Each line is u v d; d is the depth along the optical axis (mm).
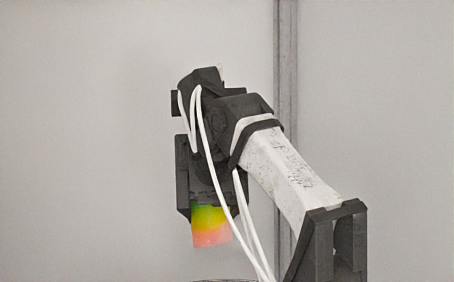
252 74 2345
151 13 2177
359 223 1351
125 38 2150
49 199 2105
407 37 2049
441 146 2002
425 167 2046
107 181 2174
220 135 1467
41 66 2054
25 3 2017
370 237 2210
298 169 1389
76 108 2110
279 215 2427
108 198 2181
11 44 2013
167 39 2207
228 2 2281
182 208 1632
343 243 1365
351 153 2233
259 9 2331
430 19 1991
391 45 2090
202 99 1522
